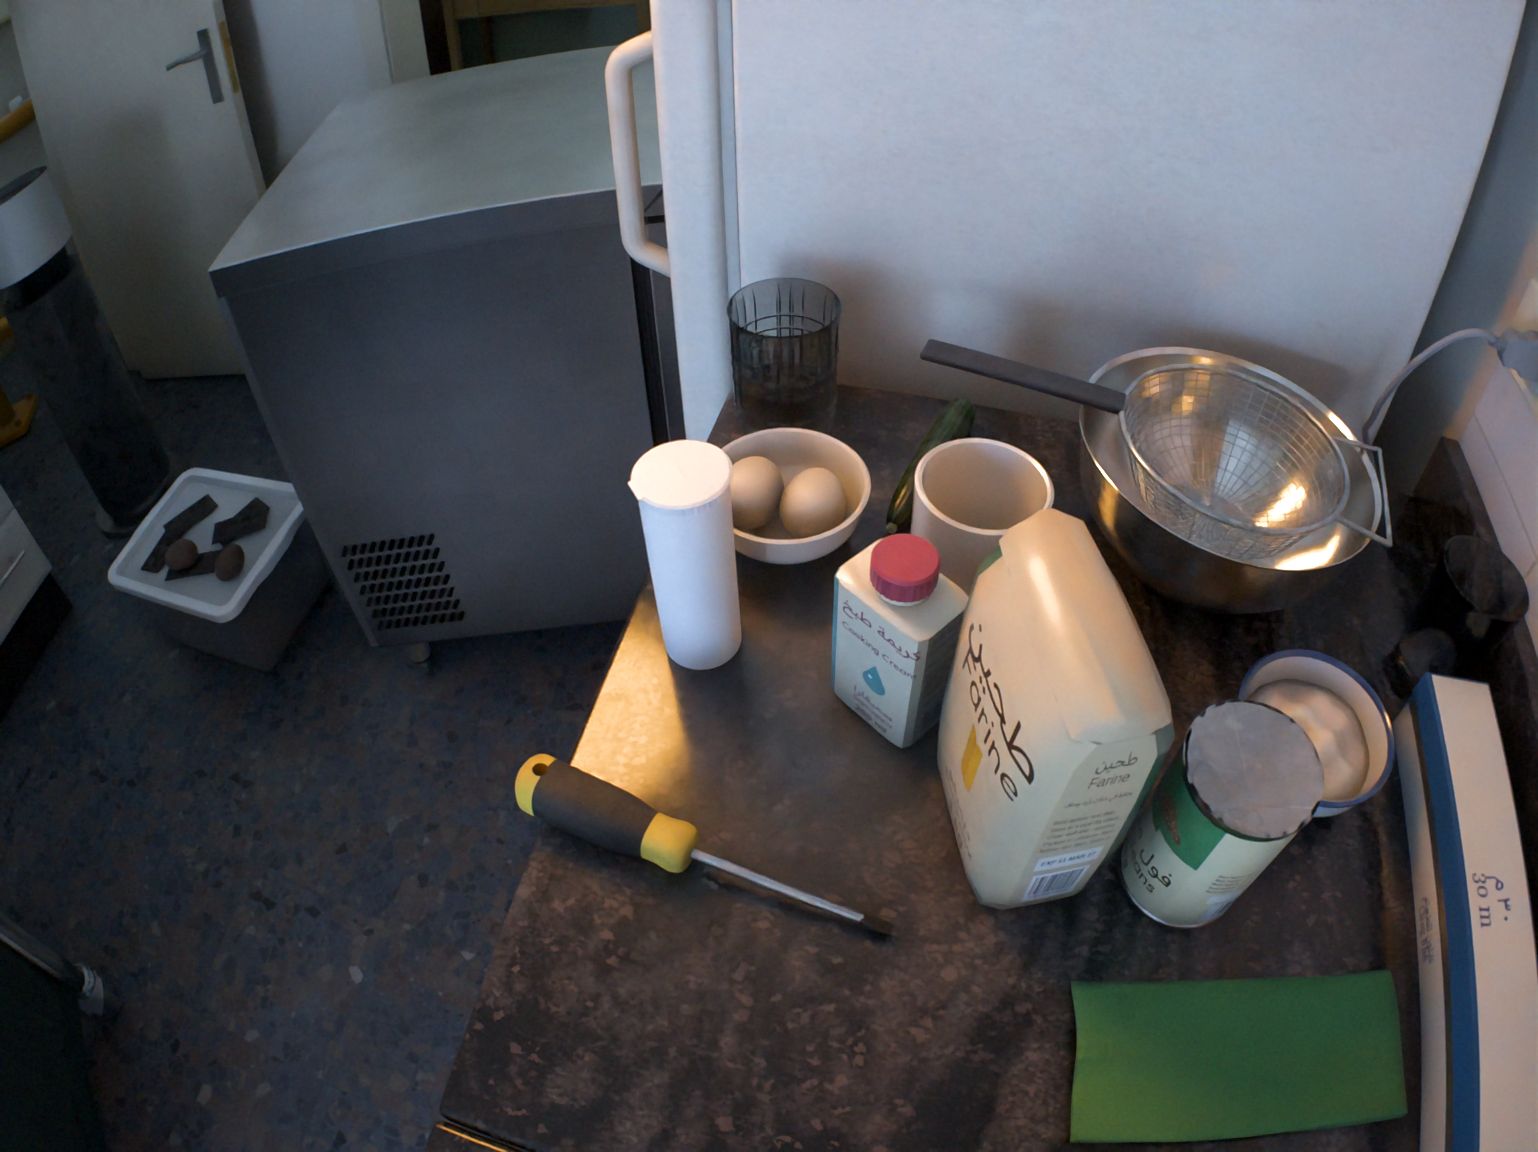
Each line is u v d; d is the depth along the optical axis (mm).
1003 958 442
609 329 1156
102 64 1511
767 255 708
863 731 533
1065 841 395
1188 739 400
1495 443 570
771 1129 383
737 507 589
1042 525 395
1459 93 456
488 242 1026
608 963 437
